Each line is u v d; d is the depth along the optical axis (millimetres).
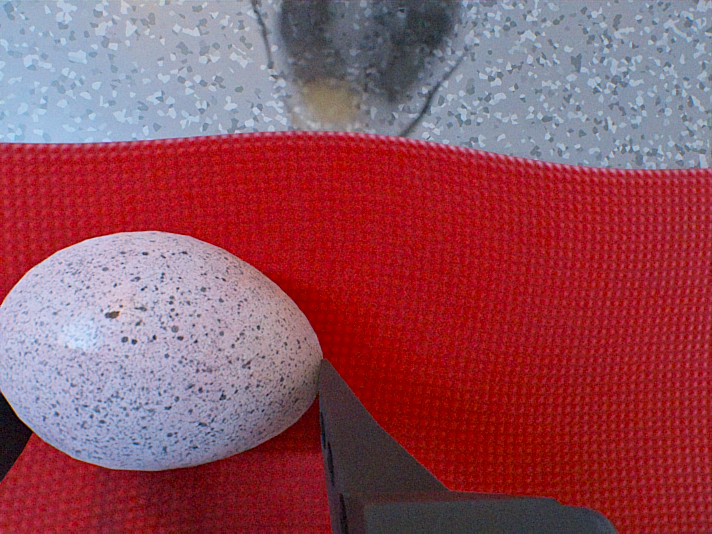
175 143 148
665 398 165
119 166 146
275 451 149
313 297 152
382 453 79
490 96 162
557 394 161
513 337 159
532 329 160
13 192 142
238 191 150
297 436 150
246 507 148
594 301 163
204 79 151
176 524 145
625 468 163
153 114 149
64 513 141
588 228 163
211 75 152
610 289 164
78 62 147
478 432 157
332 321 153
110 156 146
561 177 163
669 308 166
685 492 164
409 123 158
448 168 158
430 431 155
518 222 160
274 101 154
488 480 157
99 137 147
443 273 157
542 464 159
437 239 157
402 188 156
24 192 142
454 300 157
